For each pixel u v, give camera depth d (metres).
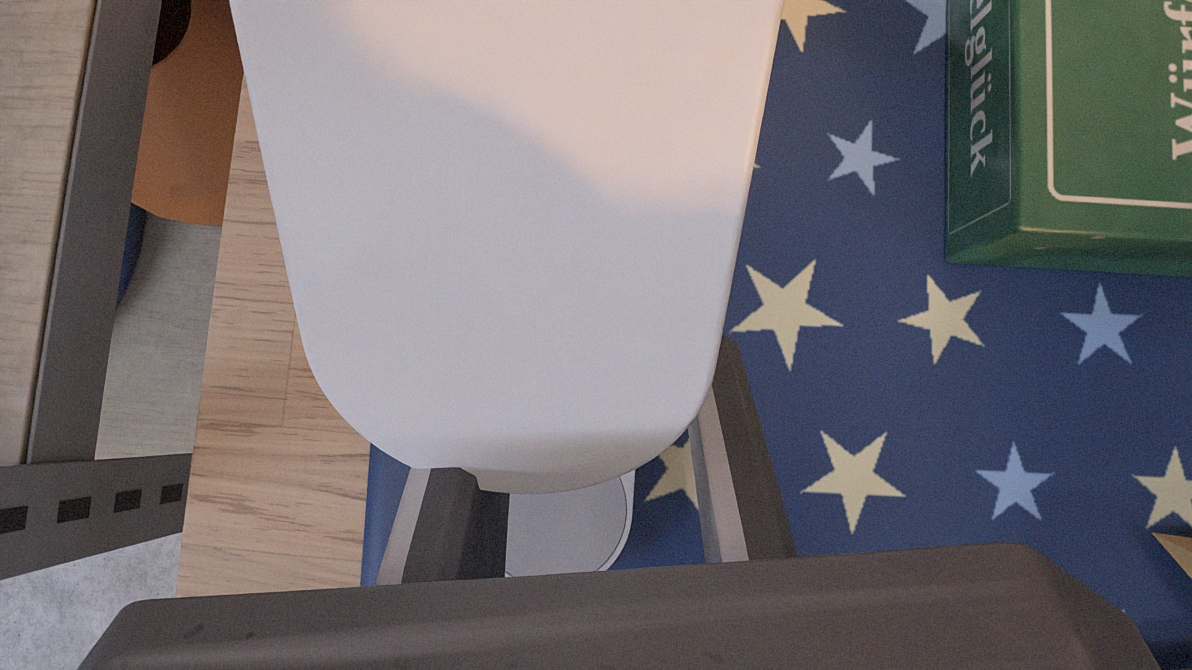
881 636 0.074
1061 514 0.280
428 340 0.103
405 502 0.111
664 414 0.108
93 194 0.310
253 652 0.080
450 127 0.085
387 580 0.099
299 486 0.282
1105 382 0.284
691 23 0.077
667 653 0.075
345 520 0.281
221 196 0.547
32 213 0.293
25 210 0.294
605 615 0.079
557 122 0.084
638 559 0.279
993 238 0.253
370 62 0.081
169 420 0.654
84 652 1.092
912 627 0.074
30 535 0.286
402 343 0.103
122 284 0.653
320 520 0.281
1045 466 0.282
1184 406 0.283
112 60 0.314
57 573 1.102
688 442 0.283
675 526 0.280
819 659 0.073
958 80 0.283
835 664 0.072
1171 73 0.243
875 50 0.295
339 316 0.101
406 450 0.115
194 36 0.489
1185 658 0.275
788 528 0.102
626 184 0.088
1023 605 0.074
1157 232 0.238
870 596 0.077
